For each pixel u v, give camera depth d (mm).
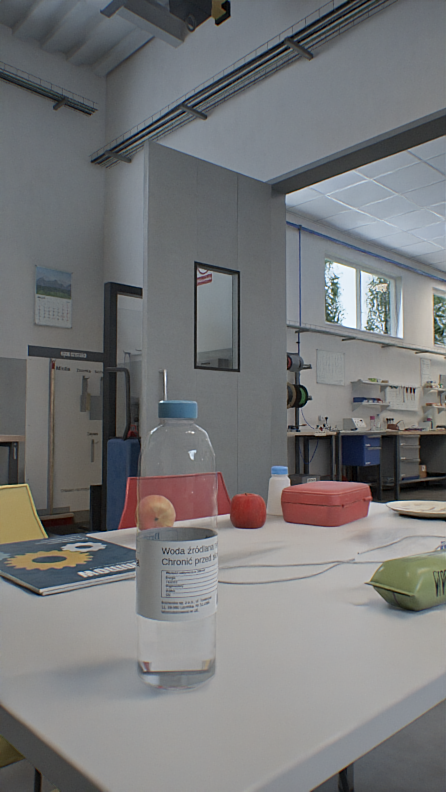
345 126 3497
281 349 3998
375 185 6462
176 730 393
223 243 3612
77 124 5284
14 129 4872
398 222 7629
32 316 4923
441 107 3058
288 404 6691
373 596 703
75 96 5280
